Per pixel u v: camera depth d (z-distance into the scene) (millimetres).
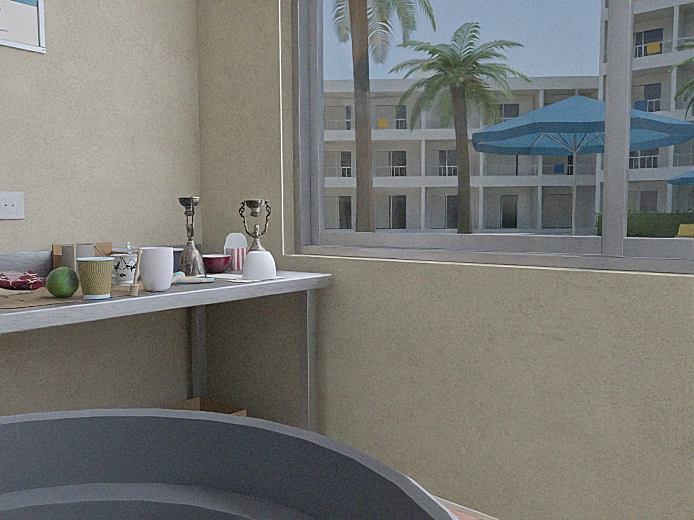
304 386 1889
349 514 133
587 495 1442
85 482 160
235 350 2252
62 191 1909
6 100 1769
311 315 1874
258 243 1934
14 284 1470
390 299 1777
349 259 1868
